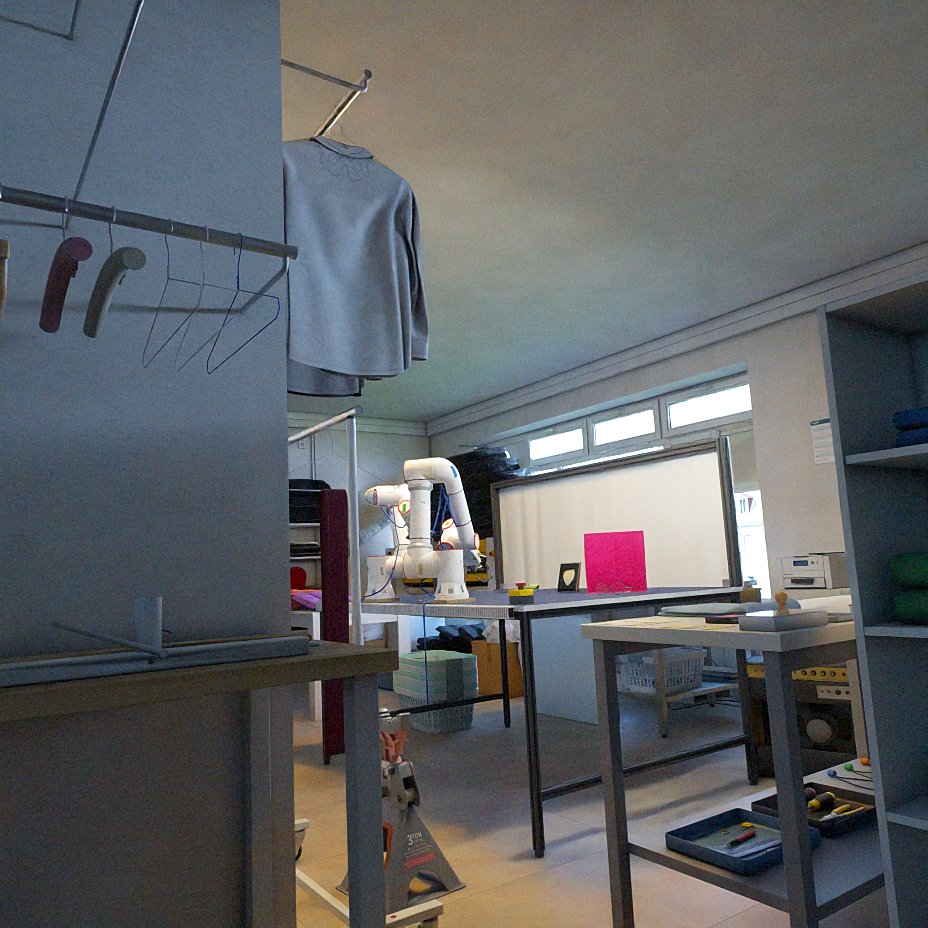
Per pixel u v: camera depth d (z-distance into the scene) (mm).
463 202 3769
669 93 2968
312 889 2136
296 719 5406
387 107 2969
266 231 1681
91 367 1438
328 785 3666
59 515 1372
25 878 1267
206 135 1634
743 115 3142
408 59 2697
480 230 4091
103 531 1409
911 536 1722
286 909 1498
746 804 2169
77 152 1479
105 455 1430
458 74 2792
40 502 1358
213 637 1493
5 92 1422
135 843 1366
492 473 7121
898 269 4677
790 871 1515
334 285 2098
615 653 2000
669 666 4873
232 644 1043
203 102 1641
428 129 3130
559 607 2823
